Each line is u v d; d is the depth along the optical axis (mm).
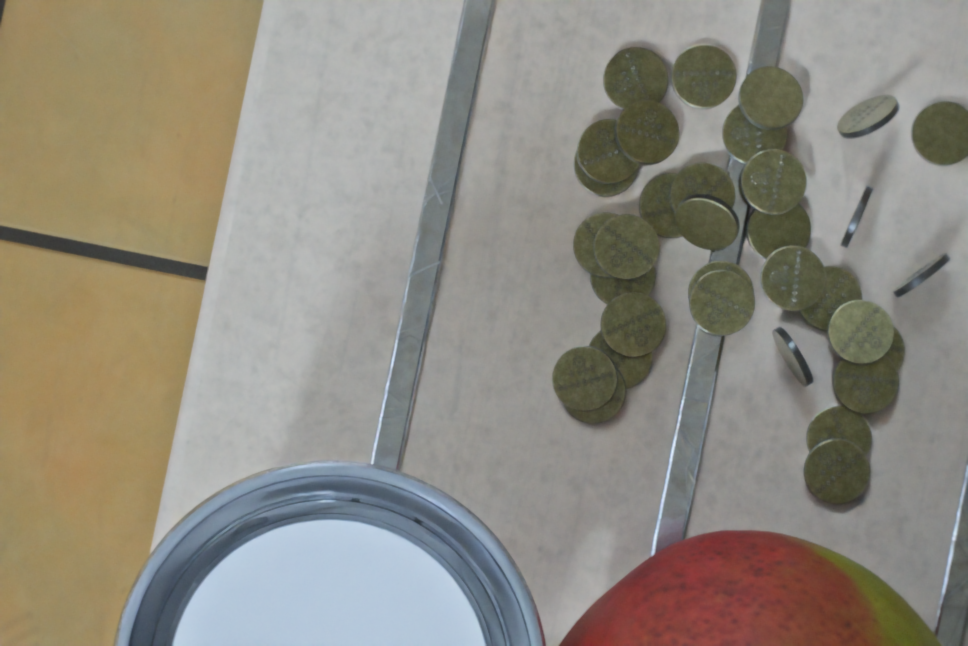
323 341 683
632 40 686
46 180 1524
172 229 1523
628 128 678
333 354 683
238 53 1527
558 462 682
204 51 1527
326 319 683
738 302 676
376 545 592
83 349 1521
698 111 685
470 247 684
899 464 682
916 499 682
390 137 685
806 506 682
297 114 685
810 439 680
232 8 1528
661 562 613
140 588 594
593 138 680
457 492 681
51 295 1522
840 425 680
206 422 682
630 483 682
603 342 681
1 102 1525
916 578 681
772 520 681
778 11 684
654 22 686
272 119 685
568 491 682
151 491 1518
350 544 592
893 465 682
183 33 1527
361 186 684
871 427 682
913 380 683
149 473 1518
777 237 681
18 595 1516
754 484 682
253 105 685
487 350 683
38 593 1516
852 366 679
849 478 678
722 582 598
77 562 1516
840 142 685
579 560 681
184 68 1526
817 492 678
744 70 685
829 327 678
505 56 685
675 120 681
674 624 591
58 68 1526
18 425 1519
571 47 686
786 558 608
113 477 1518
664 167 685
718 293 677
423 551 592
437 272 681
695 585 599
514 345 683
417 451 682
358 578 592
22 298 1522
